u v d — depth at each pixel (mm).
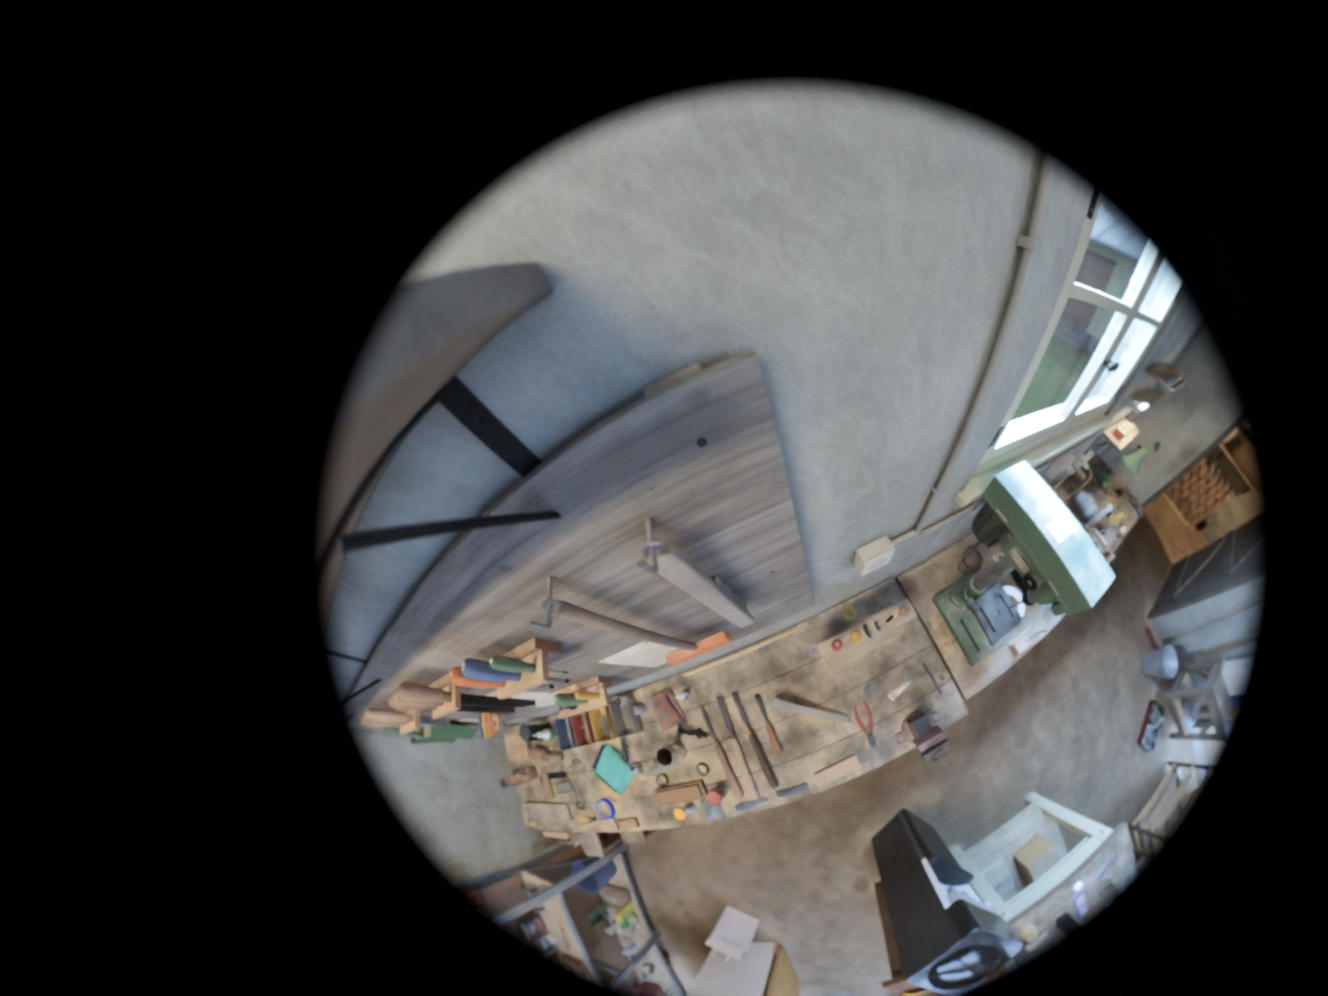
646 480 194
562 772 777
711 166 53
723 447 202
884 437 313
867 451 324
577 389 132
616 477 178
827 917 840
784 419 237
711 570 354
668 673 910
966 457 444
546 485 149
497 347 79
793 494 340
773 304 142
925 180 69
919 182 71
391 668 142
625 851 1146
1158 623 1117
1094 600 338
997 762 1194
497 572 176
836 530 477
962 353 227
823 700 861
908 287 150
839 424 268
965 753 1281
